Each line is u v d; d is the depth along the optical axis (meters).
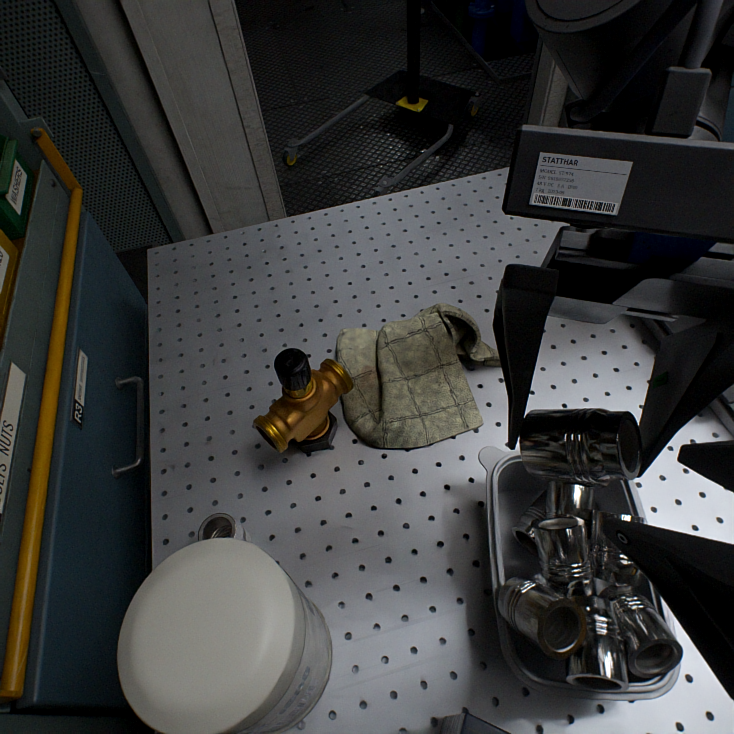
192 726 0.269
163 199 1.497
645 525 0.213
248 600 0.297
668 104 0.146
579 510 0.410
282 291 0.681
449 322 0.561
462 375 0.558
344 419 0.561
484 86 2.524
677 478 0.497
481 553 0.469
